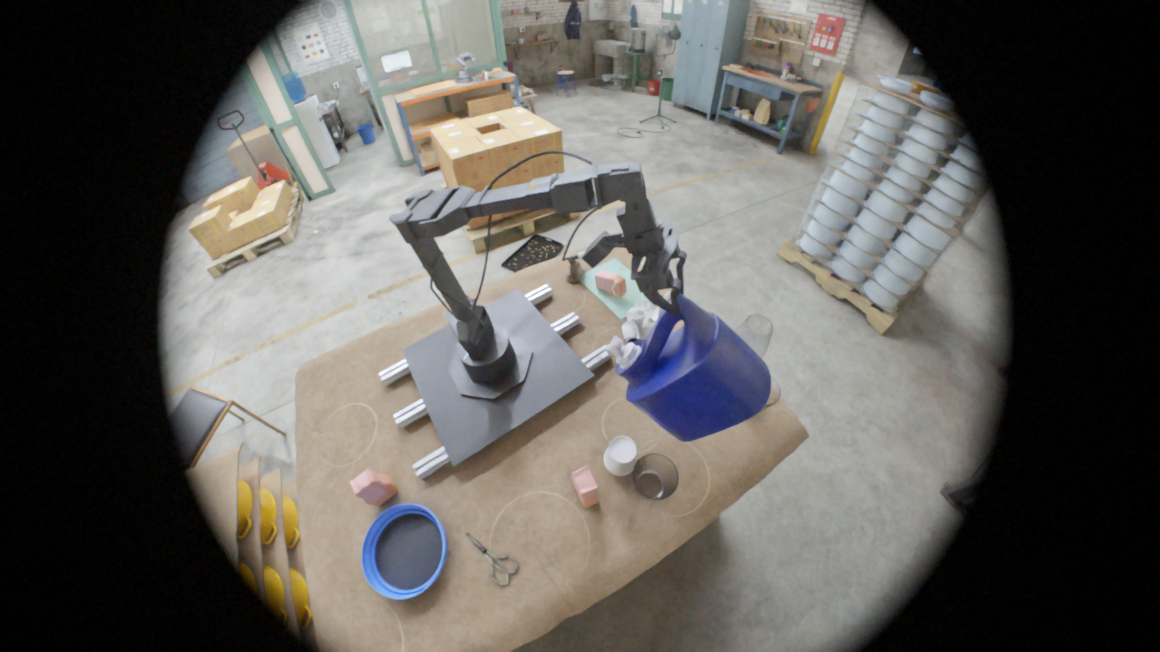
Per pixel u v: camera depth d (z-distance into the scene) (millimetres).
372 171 3909
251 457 1520
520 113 2776
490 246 2685
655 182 3340
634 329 892
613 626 1110
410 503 629
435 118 3550
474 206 444
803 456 1515
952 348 1879
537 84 6325
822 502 1362
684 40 4324
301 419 750
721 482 648
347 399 789
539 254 2573
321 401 783
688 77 4621
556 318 953
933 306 2146
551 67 6206
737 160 3738
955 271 2426
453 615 499
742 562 1235
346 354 883
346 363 863
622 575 554
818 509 1343
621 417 753
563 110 5100
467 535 590
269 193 3045
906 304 1982
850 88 7637
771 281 2343
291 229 3077
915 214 1612
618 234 468
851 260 2046
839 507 1336
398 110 3373
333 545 562
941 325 2019
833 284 2189
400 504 598
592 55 6414
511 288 1039
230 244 2672
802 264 2364
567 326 902
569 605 520
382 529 585
